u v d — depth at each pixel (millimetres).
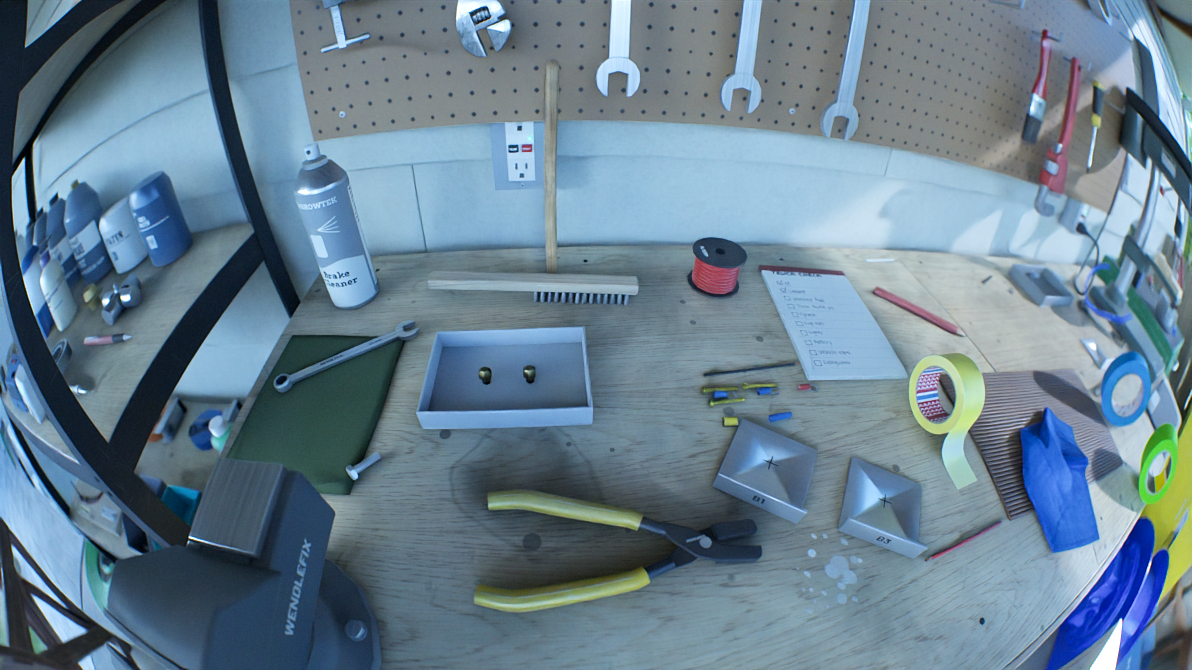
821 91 485
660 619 268
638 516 316
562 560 301
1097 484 297
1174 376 715
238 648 123
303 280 660
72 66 189
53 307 292
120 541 455
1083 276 725
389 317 501
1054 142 478
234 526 189
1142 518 476
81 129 341
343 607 242
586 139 564
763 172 625
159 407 316
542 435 387
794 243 705
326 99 431
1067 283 679
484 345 466
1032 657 660
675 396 428
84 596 477
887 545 295
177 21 334
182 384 778
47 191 359
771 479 353
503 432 388
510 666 238
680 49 447
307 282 663
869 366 457
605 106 486
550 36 426
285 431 362
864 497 335
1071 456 322
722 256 536
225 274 449
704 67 462
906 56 448
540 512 325
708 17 423
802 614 265
